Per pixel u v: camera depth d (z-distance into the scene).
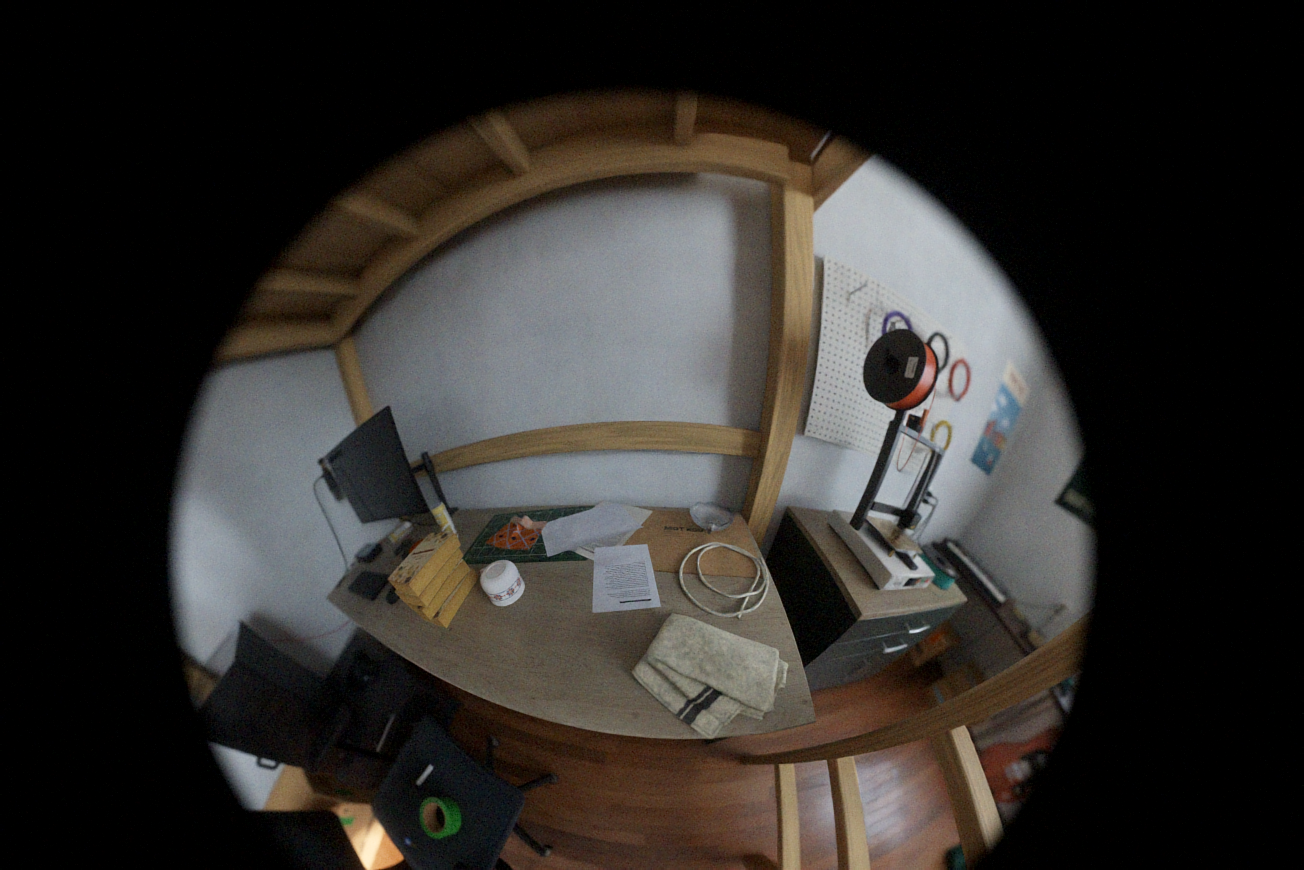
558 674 0.356
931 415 0.309
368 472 0.418
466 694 0.873
